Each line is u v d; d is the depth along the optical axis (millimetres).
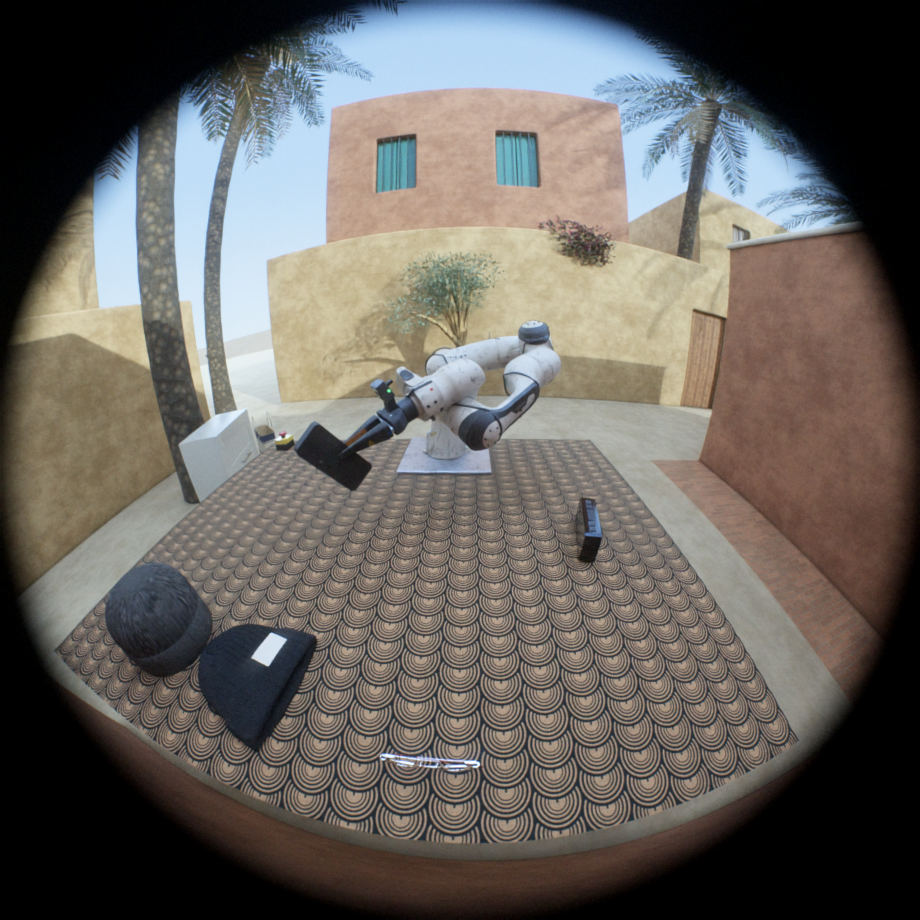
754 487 1981
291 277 4495
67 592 888
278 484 974
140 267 1253
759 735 193
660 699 316
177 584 371
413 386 617
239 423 2089
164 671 288
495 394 5404
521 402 706
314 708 330
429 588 589
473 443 659
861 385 824
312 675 385
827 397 1131
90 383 1470
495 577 616
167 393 1780
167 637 302
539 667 415
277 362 5245
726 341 2244
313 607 521
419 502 886
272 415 4793
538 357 784
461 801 221
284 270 4423
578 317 4688
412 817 198
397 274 4520
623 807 181
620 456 3038
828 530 1106
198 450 1618
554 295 4555
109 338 1602
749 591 1205
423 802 219
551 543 708
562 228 3966
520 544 711
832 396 1084
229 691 294
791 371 1462
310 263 4391
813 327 1149
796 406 1453
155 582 333
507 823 190
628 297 4420
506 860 377
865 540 781
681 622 443
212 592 505
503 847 422
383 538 735
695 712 274
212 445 1652
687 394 5203
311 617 498
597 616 498
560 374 5166
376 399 5363
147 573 338
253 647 378
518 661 429
